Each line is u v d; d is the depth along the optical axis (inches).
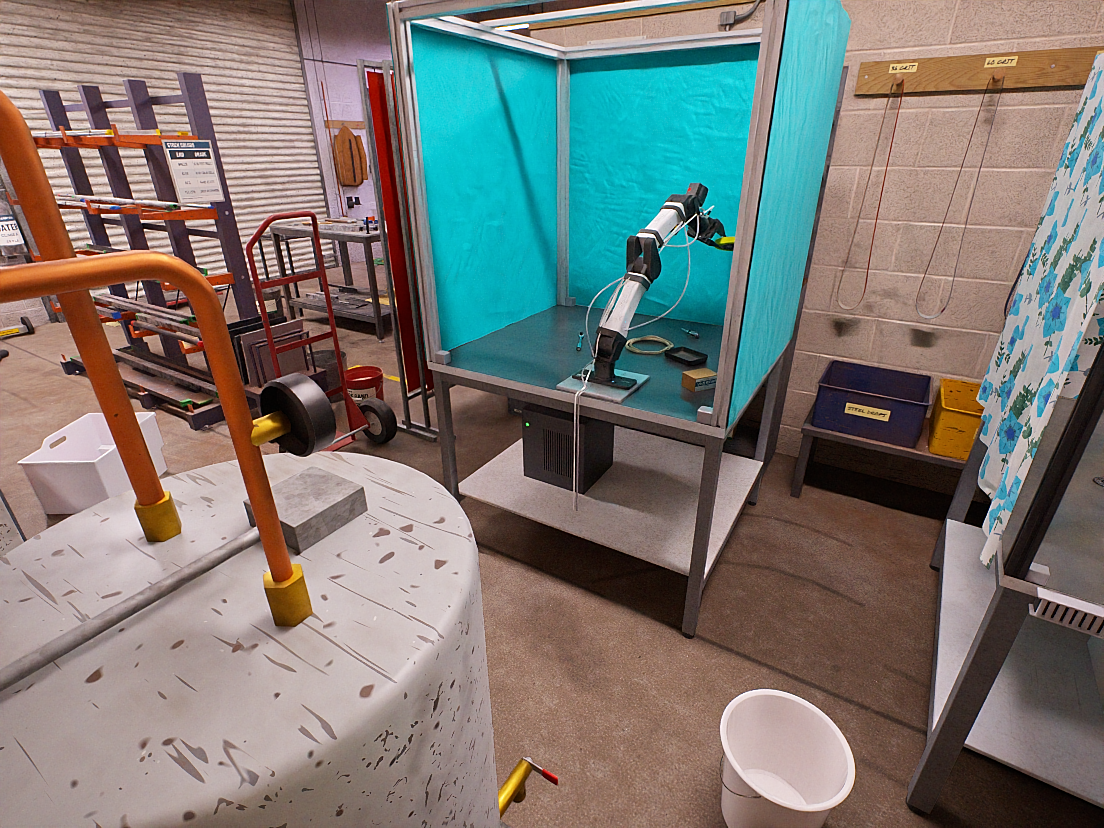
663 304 95.69
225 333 13.64
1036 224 82.15
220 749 13.71
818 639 72.21
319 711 14.63
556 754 58.66
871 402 89.02
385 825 16.31
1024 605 41.36
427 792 17.68
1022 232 83.30
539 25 108.96
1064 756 48.82
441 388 78.21
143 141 106.06
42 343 183.83
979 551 73.54
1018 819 52.83
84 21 192.71
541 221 93.95
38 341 185.77
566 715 62.69
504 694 65.13
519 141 84.30
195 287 12.82
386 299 200.00
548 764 57.72
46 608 17.95
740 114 78.97
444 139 71.18
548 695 64.98
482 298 84.94
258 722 14.35
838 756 49.35
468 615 18.74
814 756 52.59
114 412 18.79
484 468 93.41
